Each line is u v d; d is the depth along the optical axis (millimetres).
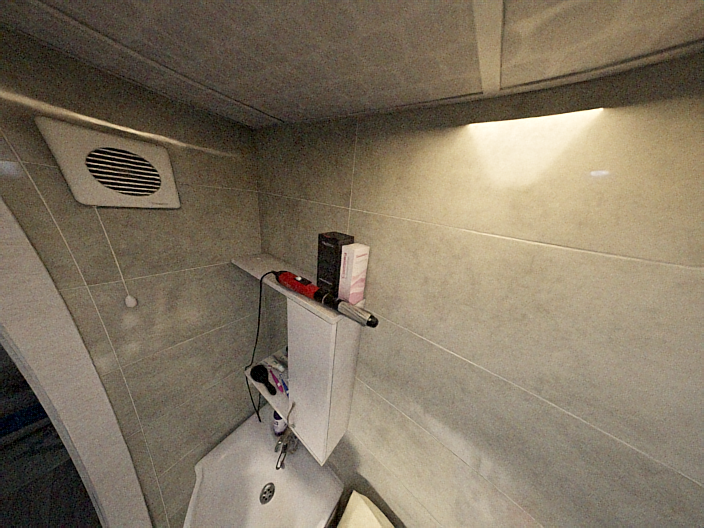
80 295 568
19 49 447
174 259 693
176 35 324
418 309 520
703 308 283
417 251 486
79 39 408
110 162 527
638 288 305
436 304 488
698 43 242
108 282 597
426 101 390
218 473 985
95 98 508
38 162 479
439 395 540
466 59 274
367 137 498
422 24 232
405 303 539
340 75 344
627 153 285
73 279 552
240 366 1034
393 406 652
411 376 581
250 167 802
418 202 459
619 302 318
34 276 505
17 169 467
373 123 481
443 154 409
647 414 333
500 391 446
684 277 284
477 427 497
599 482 388
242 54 333
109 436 701
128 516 833
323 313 515
